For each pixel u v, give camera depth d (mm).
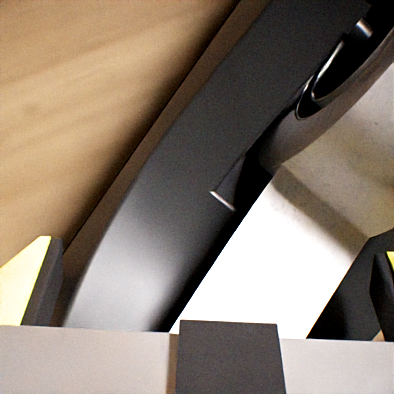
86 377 73
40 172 193
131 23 190
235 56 154
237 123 157
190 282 161
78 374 74
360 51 154
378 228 149
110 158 194
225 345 76
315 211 151
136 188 159
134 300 157
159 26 190
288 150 151
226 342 77
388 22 150
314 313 150
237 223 162
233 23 160
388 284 146
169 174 159
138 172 159
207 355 75
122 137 193
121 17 189
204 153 159
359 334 167
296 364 76
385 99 133
